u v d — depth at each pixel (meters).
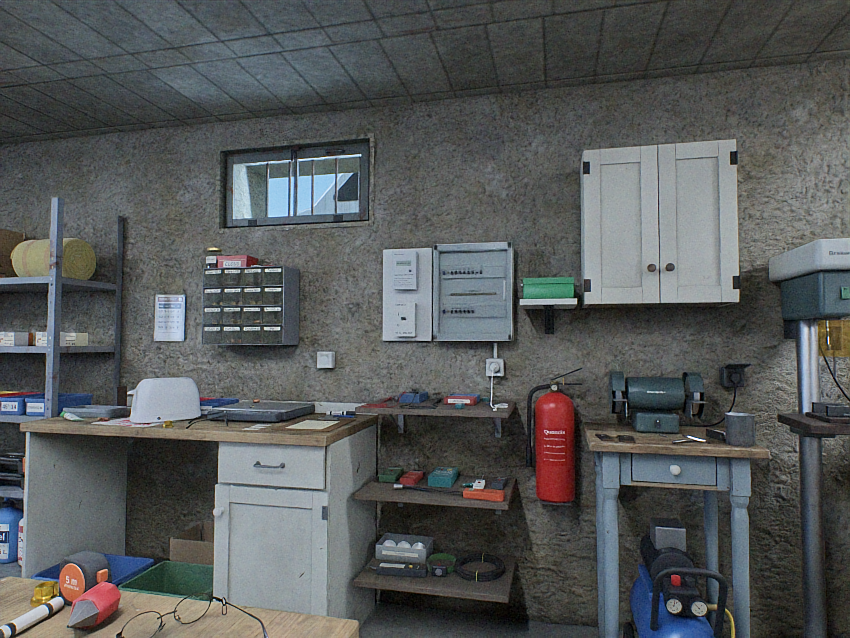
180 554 2.445
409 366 2.529
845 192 2.148
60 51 2.129
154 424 2.216
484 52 2.128
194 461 2.772
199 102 2.580
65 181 3.027
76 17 1.905
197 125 2.846
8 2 1.822
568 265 2.384
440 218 2.525
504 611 2.386
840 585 2.093
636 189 2.100
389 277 2.538
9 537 2.601
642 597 1.947
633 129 2.344
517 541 2.379
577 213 2.385
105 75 2.320
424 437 2.495
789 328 2.082
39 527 2.339
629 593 2.276
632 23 1.933
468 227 2.496
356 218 2.650
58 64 2.229
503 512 2.403
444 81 2.366
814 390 2.000
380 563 2.209
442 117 2.540
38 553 2.334
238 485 2.088
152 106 2.625
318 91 2.463
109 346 2.819
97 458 2.637
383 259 2.549
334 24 1.943
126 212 2.923
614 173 2.121
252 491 2.051
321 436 1.966
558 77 2.328
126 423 2.237
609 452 1.877
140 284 2.884
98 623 0.735
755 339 2.196
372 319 2.580
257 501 2.045
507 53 2.135
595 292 2.112
